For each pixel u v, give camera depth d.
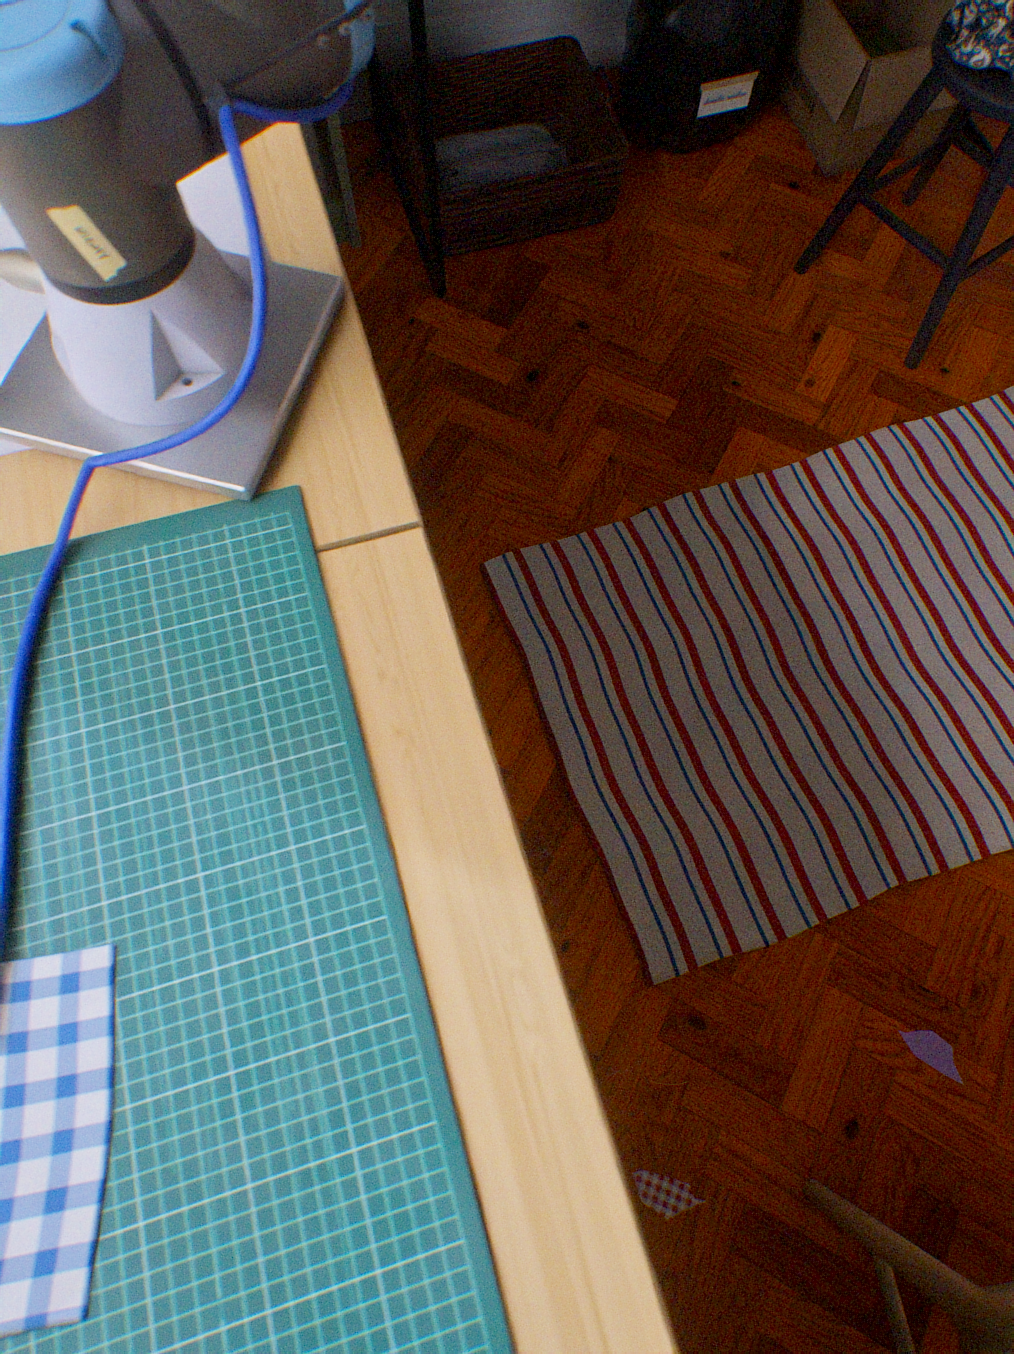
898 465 1.647
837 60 1.794
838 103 1.813
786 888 1.353
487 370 1.749
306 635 0.533
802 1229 1.196
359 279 1.840
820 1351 1.146
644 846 1.378
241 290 0.570
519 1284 0.411
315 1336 0.402
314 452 0.587
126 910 0.472
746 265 1.850
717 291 1.824
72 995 0.455
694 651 1.510
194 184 0.679
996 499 1.623
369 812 0.492
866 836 1.382
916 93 1.499
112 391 0.551
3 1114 0.435
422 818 0.493
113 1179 0.425
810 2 1.835
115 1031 0.450
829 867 1.365
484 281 1.837
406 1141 0.430
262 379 0.589
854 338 1.775
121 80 0.430
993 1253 1.187
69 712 0.515
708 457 1.669
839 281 1.832
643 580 1.561
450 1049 0.448
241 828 0.488
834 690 1.481
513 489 1.644
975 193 1.922
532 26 1.946
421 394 1.727
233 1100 0.437
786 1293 1.169
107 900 0.474
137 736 0.509
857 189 1.653
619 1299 0.409
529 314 1.803
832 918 1.348
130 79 0.432
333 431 0.594
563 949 1.331
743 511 1.610
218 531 0.561
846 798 1.409
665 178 1.946
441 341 1.777
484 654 1.516
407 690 0.522
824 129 1.906
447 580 1.571
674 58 1.774
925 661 1.501
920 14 1.946
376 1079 0.441
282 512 0.566
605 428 1.695
